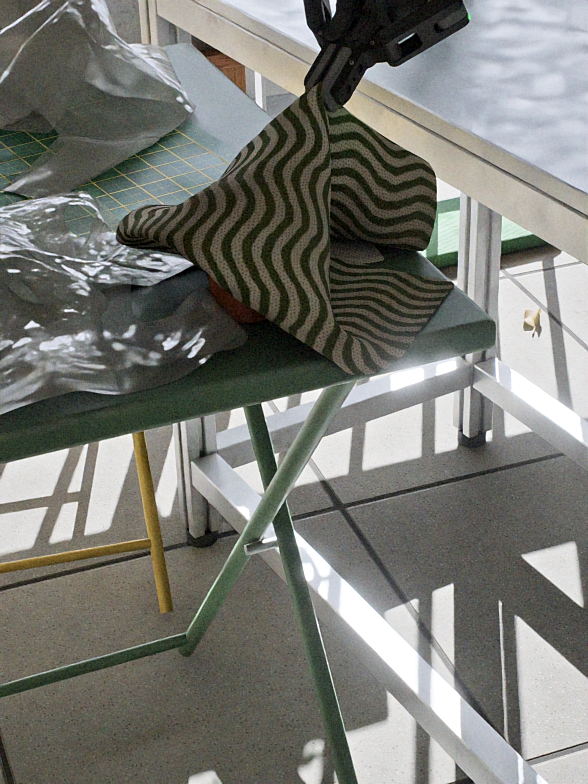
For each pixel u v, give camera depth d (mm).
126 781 1605
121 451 2136
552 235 1097
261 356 935
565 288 2515
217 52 2283
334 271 1024
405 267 1032
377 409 1993
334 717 1352
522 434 2148
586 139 1129
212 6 1456
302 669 1746
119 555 1935
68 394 903
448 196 2834
